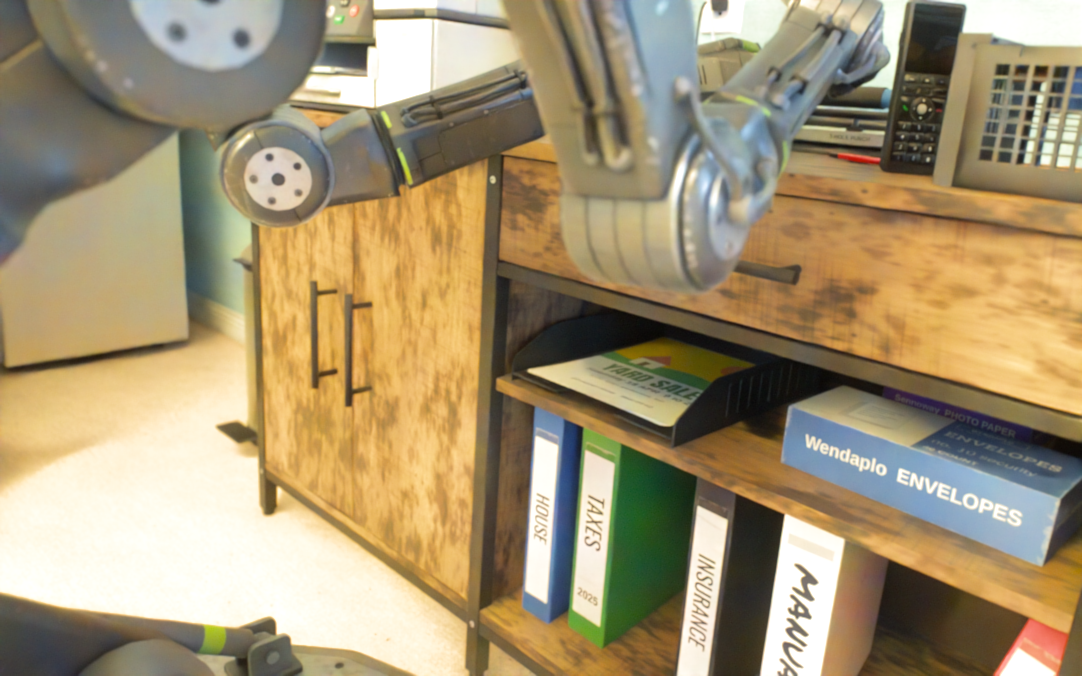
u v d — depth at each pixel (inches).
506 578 45.38
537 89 15.38
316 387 49.85
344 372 46.94
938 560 26.81
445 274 41.97
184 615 49.25
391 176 28.50
